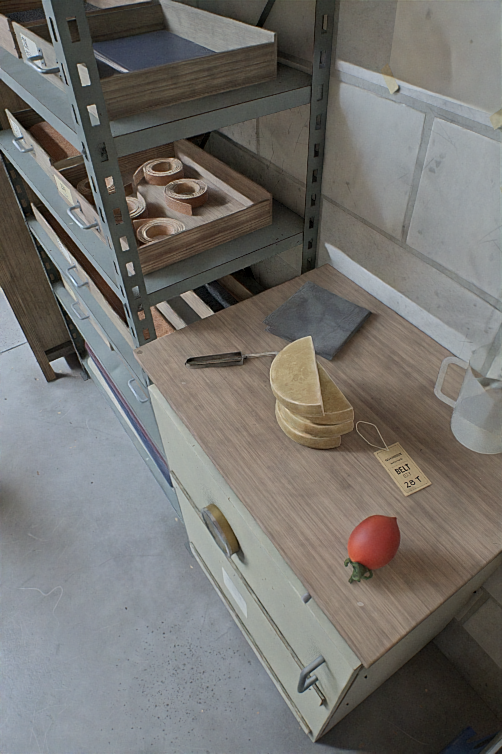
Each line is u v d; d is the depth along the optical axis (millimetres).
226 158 1244
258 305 980
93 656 1448
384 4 693
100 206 758
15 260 1832
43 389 2176
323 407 691
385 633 570
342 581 612
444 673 1393
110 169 718
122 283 856
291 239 1026
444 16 626
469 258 764
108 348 1618
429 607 588
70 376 2226
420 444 747
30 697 1378
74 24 974
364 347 892
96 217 979
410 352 880
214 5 1014
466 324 827
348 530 657
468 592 972
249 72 813
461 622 1265
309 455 739
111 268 959
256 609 981
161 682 1398
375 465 724
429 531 653
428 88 691
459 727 1304
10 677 1413
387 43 718
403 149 779
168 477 1582
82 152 697
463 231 751
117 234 788
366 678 817
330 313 948
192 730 1318
